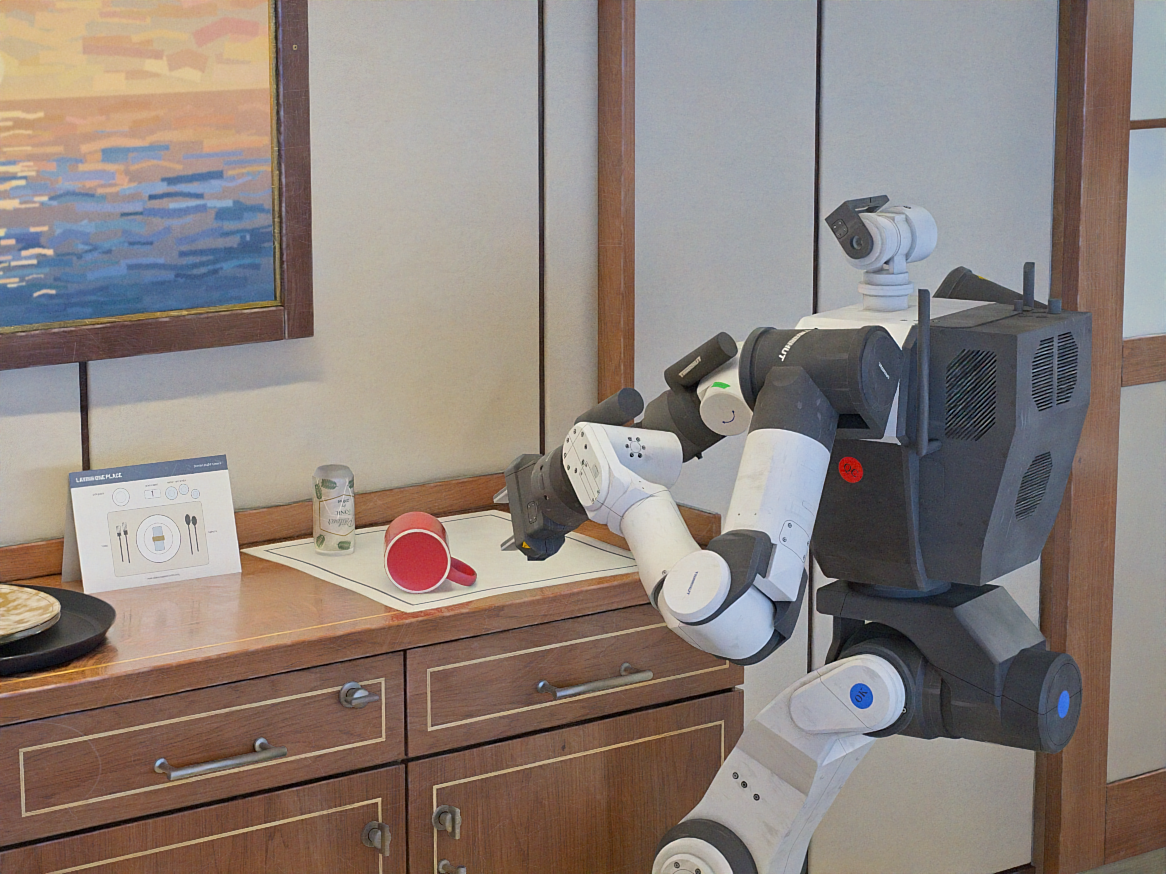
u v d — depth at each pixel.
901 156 4.262
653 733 3.524
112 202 3.442
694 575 2.846
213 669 3.099
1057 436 3.098
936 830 4.533
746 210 4.090
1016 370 2.972
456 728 3.334
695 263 4.046
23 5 3.331
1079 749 4.641
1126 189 4.506
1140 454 4.635
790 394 2.916
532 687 3.395
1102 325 4.519
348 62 3.640
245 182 3.551
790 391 2.917
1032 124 4.424
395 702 3.274
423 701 3.298
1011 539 3.093
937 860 4.545
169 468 3.446
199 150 3.504
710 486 4.128
